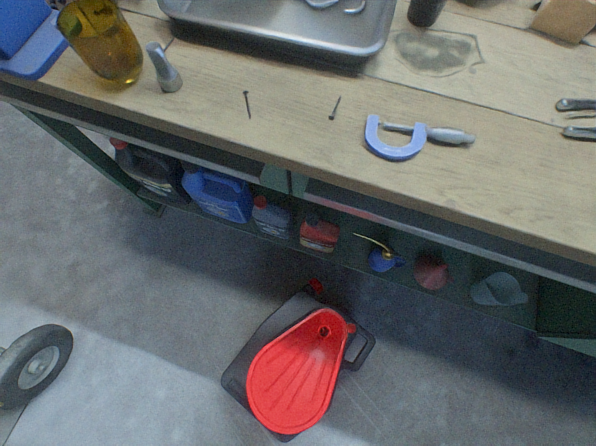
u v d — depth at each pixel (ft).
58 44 1.512
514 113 1.436
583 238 1.227
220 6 1.662
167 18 1.636
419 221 1.522
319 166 1.334
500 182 1.311
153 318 3.749
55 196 4.300
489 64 1.536
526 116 1.430
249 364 3.074
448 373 3.557
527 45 1.581
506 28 1.622
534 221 1.250
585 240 1.224
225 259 4.004
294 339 2.505
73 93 1.478
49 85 1.488
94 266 3.965
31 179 4.389
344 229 3.500
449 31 1.613
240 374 3.043
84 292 3.852
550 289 3.112
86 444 3.305
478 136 1.390
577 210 1.268
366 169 1.329
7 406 2.953
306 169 1.381
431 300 3.837
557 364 3.594
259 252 4.038
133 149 2.914
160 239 4.093
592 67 1.532
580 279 1.428
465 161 1.345
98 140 4.617
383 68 1.524
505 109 1.442
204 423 3.376
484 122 1.416
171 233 4.122
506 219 1.253
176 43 1.575
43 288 3.866
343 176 1.326
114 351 3.621
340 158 1.347
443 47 1.571
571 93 1.476
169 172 3.017
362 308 3.801
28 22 1.487
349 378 3.534
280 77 1.502
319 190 1.578
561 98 1.465
